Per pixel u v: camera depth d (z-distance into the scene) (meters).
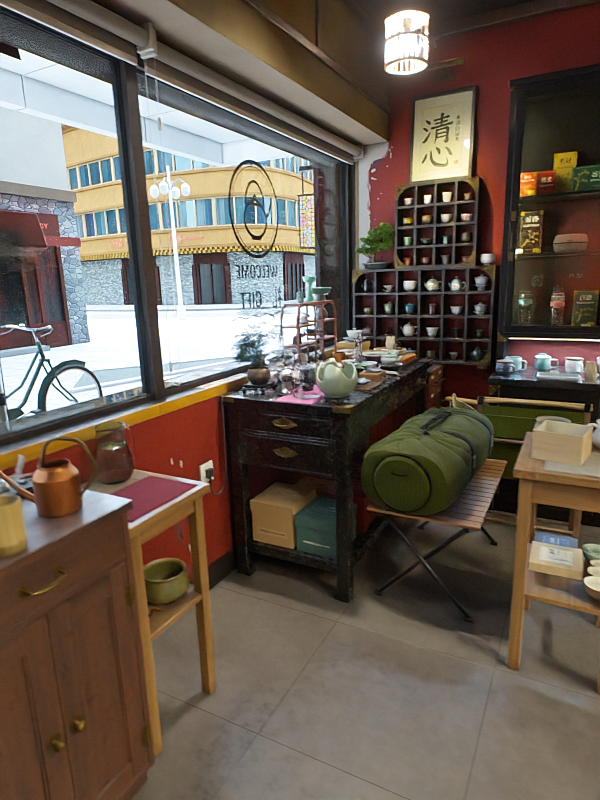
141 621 1.449
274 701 1.742
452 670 1.852
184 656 1.964
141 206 1.906
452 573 2.449
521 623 1.796
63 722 1.170
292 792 1.432
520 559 1.750
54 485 1.183
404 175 3.367
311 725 1.644
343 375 2.041
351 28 2.752
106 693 1.284
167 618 1.573
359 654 1.945
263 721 1.665
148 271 1.962
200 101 2.313
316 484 2.830
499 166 3.107
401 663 1.893
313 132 2.843
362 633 2.059
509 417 2.774
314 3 2.386
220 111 2.460
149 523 1.420
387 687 1.785
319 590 2.350
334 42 2.592
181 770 1.507
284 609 2.223
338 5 2.599
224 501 2.422
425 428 2.314
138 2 1.596
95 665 1.246
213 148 5.615
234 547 2.527
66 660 1.161
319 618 2.158
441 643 1.989
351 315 3.733
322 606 2.235
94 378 4.970
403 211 3.418
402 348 3.168
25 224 2.158
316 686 1.800
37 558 1.063
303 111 2.697
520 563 1.753
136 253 1.938
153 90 2.162
